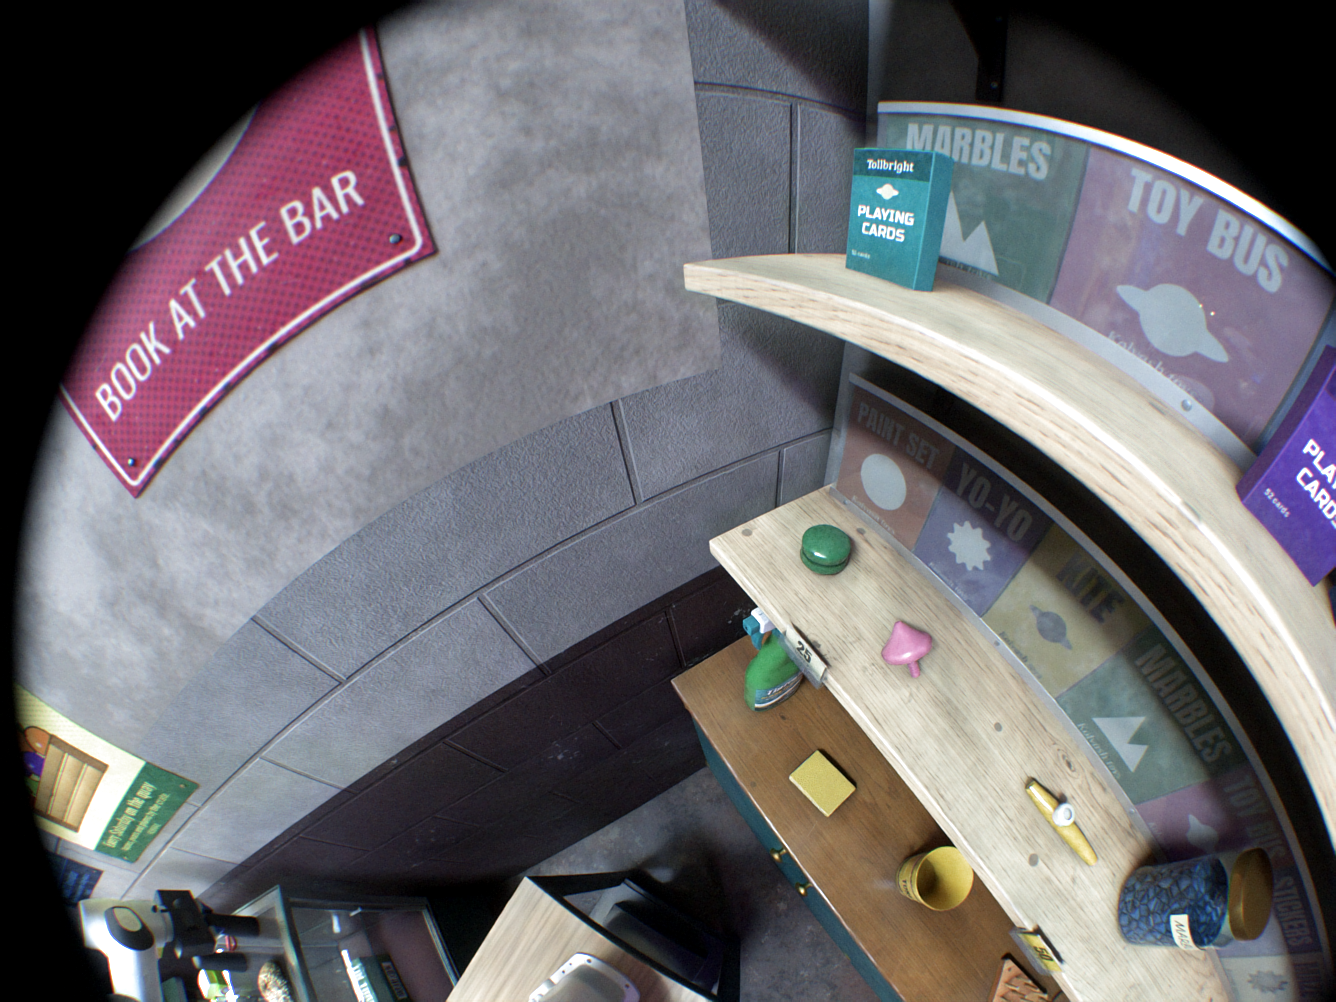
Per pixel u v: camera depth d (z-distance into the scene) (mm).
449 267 156
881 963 458
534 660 516
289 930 360
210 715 207
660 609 601
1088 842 263
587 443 338
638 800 1329
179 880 211
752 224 235
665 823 1372
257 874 374
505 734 596
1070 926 226
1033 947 229
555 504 367
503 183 128
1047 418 100
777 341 353
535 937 564
